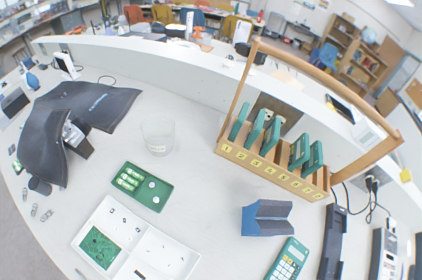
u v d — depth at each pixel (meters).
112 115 0.407
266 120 0.356
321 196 0.235
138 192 0.288
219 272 0.208
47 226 0.234
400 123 0.363
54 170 0.285
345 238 0.204
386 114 1.627
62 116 0.274
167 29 0.756
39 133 0.357
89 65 0.590
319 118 0.266
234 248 0.232
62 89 0.493
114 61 0.491
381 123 0.102
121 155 0.340
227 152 0.318
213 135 0.377
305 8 2.552
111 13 3.250
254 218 0.216
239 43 0.644
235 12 1.909
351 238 0.199
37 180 0.239
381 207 0.217
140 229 0.251
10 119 0.405
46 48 0.680
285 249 0.210
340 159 0.275
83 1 2.457
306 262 0.196
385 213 0.203
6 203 0.854
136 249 0.229
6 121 0.407
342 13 1.849
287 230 0.183
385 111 1.666
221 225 0.258
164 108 0.428
